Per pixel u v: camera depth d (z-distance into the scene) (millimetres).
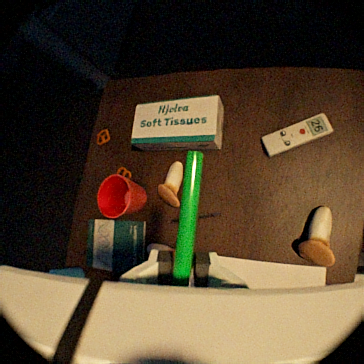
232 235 461
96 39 1455
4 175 2255
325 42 1126
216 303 75
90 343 54
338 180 397
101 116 686
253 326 64
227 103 520
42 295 70
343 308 69
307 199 415
